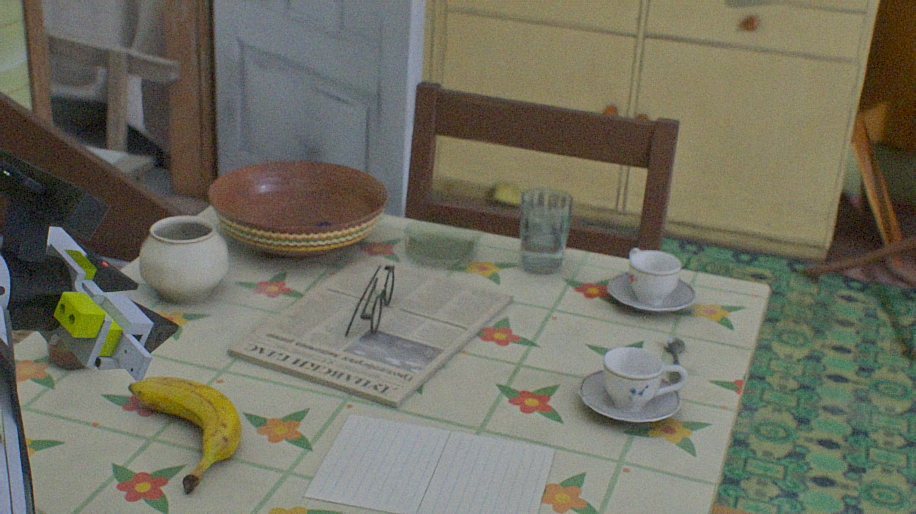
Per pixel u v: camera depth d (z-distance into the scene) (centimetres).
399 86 291.2
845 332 317.9
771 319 322.1
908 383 296.6
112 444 124.6
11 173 89.8
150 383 128.7
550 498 120.2
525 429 130.7
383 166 303.0
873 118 379.8
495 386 138.2
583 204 369.8
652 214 189.6
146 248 149.4
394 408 133.0
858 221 384.7
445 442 127.6
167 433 126.7
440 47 365.3
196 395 126.4
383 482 120.9
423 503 118.3
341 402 133.6
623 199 365.0
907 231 379.7
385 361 140.2
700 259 352.6
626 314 155.2
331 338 144.2
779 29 333.2
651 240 190.6
